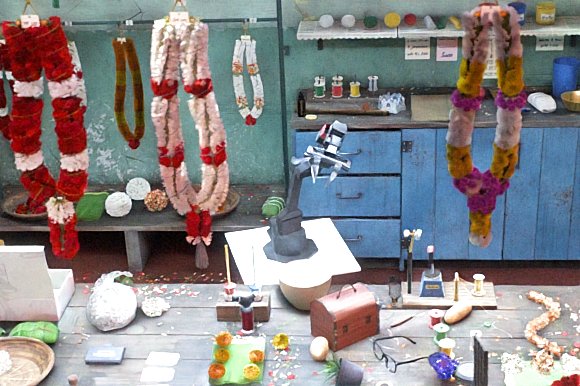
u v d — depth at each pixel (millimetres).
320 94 4931
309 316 3346
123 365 3137
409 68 5036
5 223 5074
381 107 4776
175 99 2420
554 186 4730
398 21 4779
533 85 5022
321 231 4002
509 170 2420
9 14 5083
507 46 2294
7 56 4909
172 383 3042
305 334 3251
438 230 4879
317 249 3852
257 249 3891
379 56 5021
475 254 4920
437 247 4920
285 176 5149
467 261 4995
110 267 5172
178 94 5196
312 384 3008
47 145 5383
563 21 4775
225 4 4970
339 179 4804
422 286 3371
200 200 2522
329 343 3161
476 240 2500
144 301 3476
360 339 3198
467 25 2282
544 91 4936
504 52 2303
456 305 3266
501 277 4918
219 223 4974
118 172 5419
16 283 3316
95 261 5236
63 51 2374
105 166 5410
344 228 4915
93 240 5448
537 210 4802
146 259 5203
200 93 2400
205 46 2355
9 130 5093
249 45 4801
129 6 5014
